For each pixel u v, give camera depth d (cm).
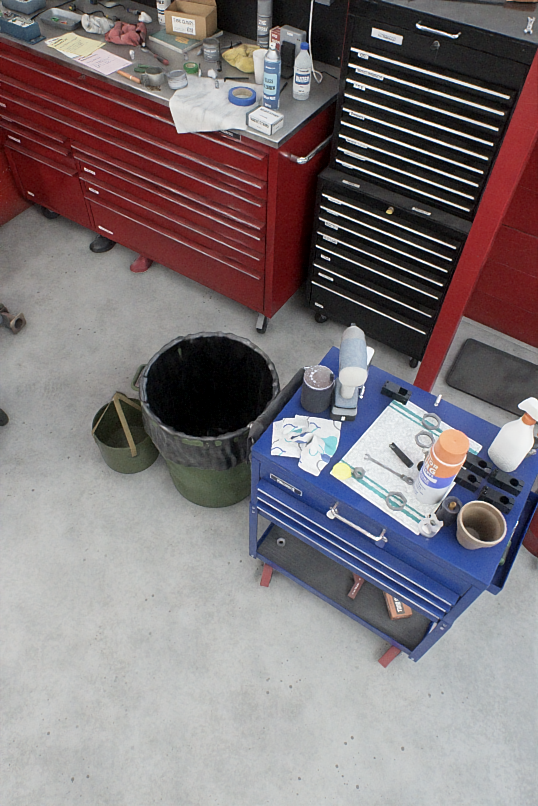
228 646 222.8
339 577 222.3
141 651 220.8
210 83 245.9
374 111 223.8
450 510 146.7
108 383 295.0
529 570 243.9
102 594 232.9
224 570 240.1
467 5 194.7
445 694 215.2
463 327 325.2
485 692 216.0
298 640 224.8
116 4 290.5
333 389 170.3
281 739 205.2
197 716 208.6
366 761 202.0
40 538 245.9
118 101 252.2
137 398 290.0
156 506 256.0
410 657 204.8
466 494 157.1
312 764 201.0
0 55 274.1
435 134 215.5
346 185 244.3
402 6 193.0
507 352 315.2
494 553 147.5
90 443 273.9
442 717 210.7
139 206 298.3
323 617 230.2
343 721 209.0
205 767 199.6
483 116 202.9
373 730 207.6
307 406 168.4
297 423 165.7
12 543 244.2
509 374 305.6
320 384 161.2
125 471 262.2
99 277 340.2
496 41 184.8
